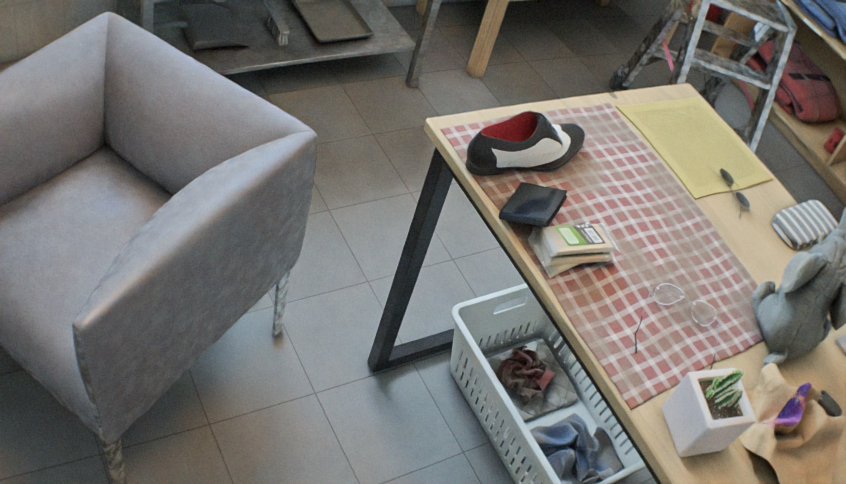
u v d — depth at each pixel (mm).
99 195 1668
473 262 2481
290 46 2733
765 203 1623
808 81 3463
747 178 1664
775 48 2698
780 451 1167
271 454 1893
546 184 1479
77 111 1667
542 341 2287
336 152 2679
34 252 1531
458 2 3565
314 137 1626
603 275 1351
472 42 3349
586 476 1983
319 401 2028
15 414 1772
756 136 2790
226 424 1918
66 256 1541
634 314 1306
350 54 2785
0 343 1539
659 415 1174
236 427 1920
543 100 3172
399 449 1986
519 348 2233
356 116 2831
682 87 1864
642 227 1462
